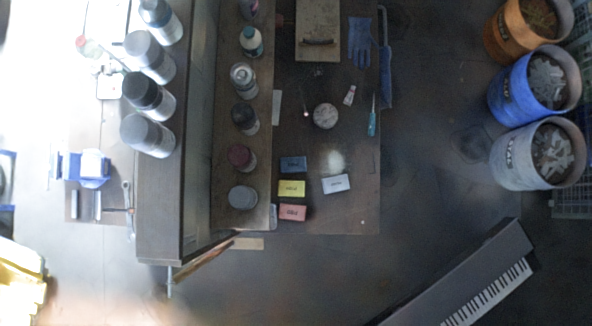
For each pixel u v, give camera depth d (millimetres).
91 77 2061
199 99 1207
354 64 2077
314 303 2845
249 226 1384
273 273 2863
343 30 2097
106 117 2043
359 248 2876
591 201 2440
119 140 2034
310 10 2088
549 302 2833
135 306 2842
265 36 1437
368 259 2870
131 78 839
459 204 2899
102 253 2874
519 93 2509
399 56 2987
